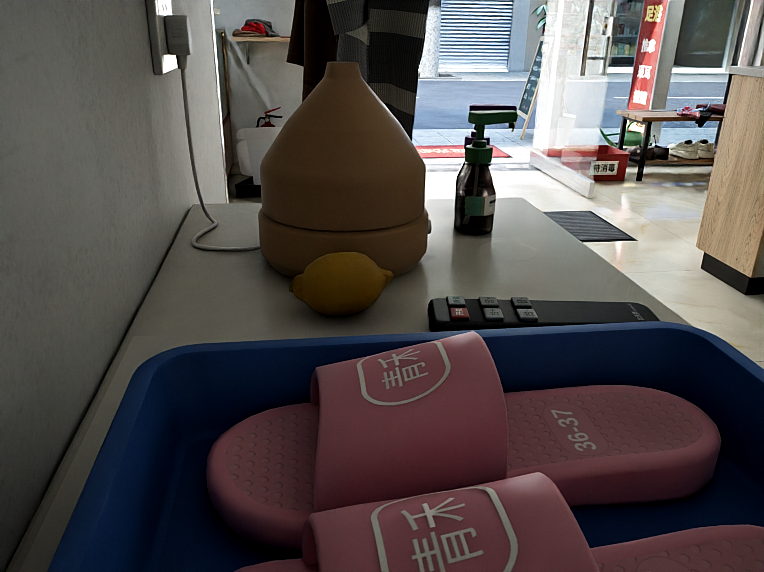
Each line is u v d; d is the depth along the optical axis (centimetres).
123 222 46.8
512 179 444.0
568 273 57.3
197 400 33.0
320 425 25.8
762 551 23.6
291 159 51.6
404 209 53.4
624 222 351.8
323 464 25.0
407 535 18.9
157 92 60.6
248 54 416.1
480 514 19.0
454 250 62.6
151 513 26.8
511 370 35.2
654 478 28.4
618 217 360.7
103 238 41.8
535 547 17.7
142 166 53.4
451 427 26.0
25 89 30.4
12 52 29.1
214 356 32.6
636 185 433.5
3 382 27.0
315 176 50.4
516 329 35.4
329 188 50.3
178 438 32.3
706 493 30.0
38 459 30.2
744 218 257.3
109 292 42.7
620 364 36.1
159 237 59.0
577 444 29.8
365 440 25.3
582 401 32.9
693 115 430.3
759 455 30.4
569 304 47.1
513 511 18.8
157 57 58.5
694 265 290.3
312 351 33.3
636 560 23.3
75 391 35.5
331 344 33.4
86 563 20.0
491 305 46.1
